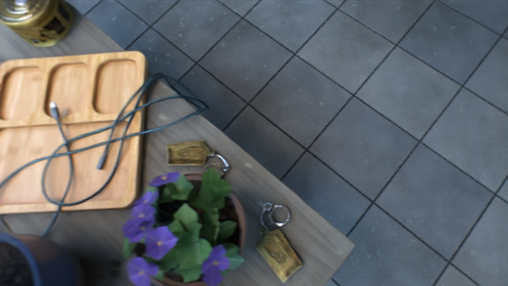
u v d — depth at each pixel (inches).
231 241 13.46
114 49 21.20
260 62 53.36
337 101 50.15
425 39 52.49
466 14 53.42
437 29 52.92
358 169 46.58
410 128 47.96
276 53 53.68
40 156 18.87
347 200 45.31
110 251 17.11
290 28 55.03
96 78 20.02
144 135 19.09
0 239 13.17
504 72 49.70
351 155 47.30
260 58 53.60
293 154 47.98
